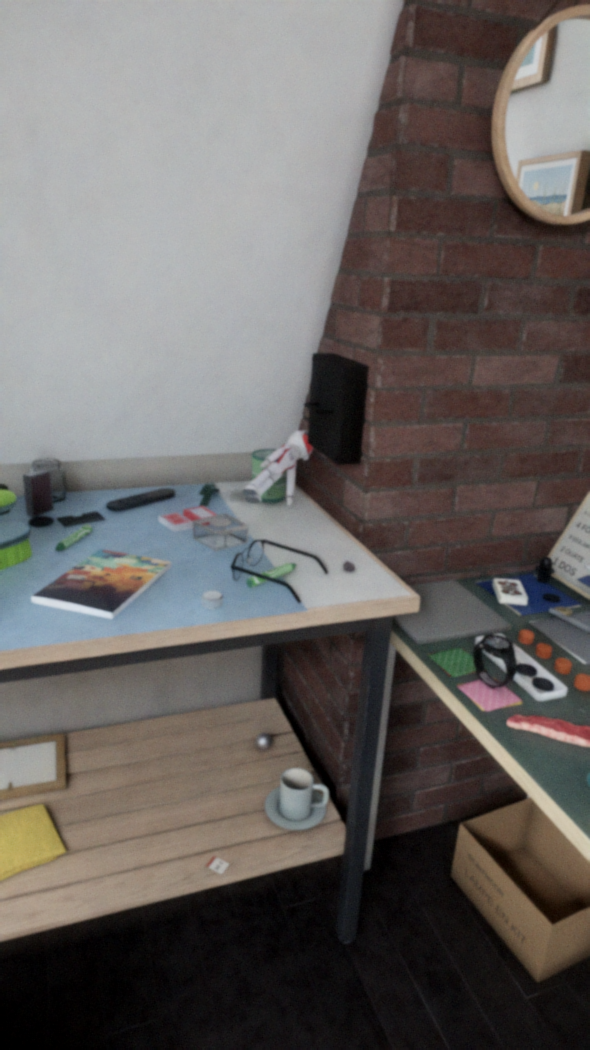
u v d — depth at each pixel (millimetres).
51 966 1474
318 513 1587
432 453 1456
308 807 1550
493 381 1440
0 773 1637
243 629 1121
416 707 1705
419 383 1383
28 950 1505
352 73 1204
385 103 1232
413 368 1367
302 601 1182
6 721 1828
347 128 1269
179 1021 1381
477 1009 1430
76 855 1439
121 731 1812
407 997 1446
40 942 1523
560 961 1498
